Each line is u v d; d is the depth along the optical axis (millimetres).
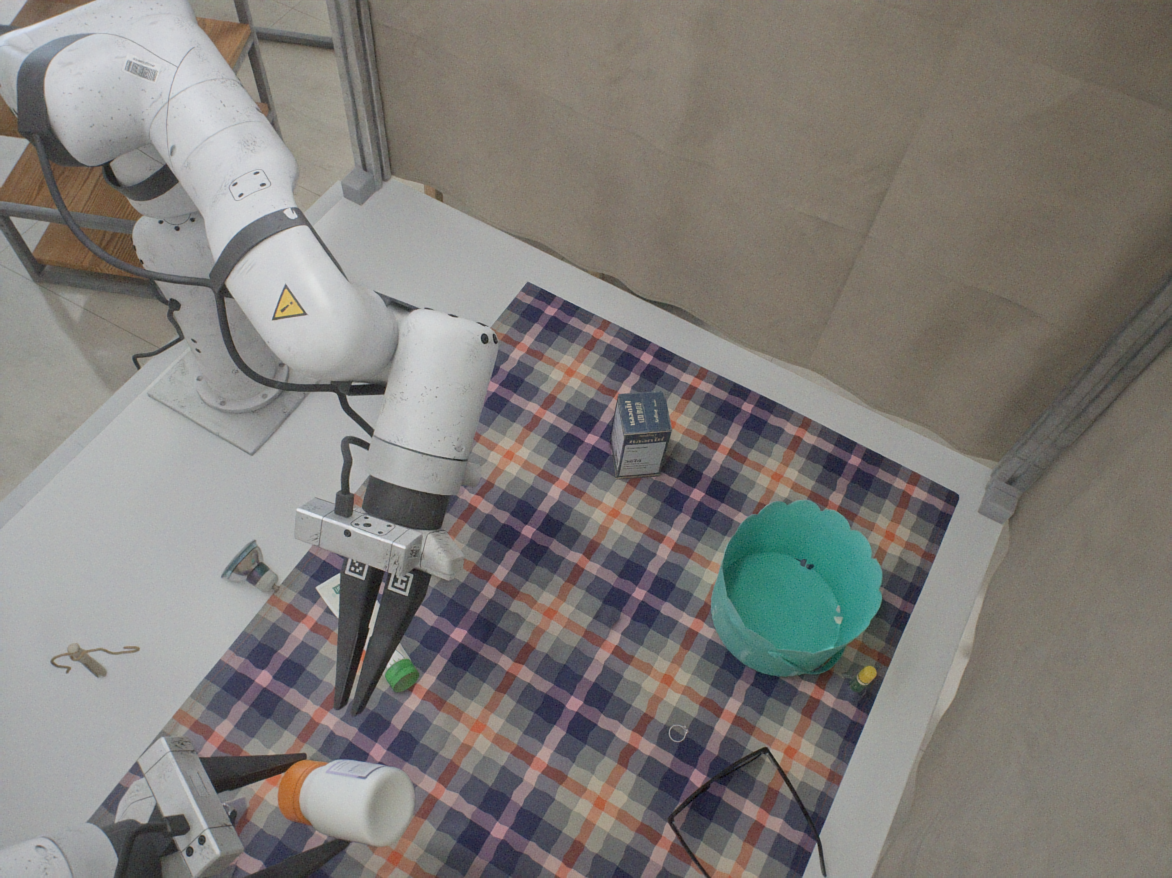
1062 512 1099
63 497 1236
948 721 1109
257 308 675
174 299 1124
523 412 1346
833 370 1389
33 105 706
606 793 1086
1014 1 888
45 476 1253
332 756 1088
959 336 1215
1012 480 1297
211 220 704
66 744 1078
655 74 1157
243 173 712
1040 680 878
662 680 1158
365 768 729
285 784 760
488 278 1471
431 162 1516
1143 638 719
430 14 1279
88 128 711
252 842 1036
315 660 1144
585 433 1334
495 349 733
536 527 1254
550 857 1047
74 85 700
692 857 1021
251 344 1236
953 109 998
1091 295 1065
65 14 803
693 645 1183
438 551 724
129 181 976
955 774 999
